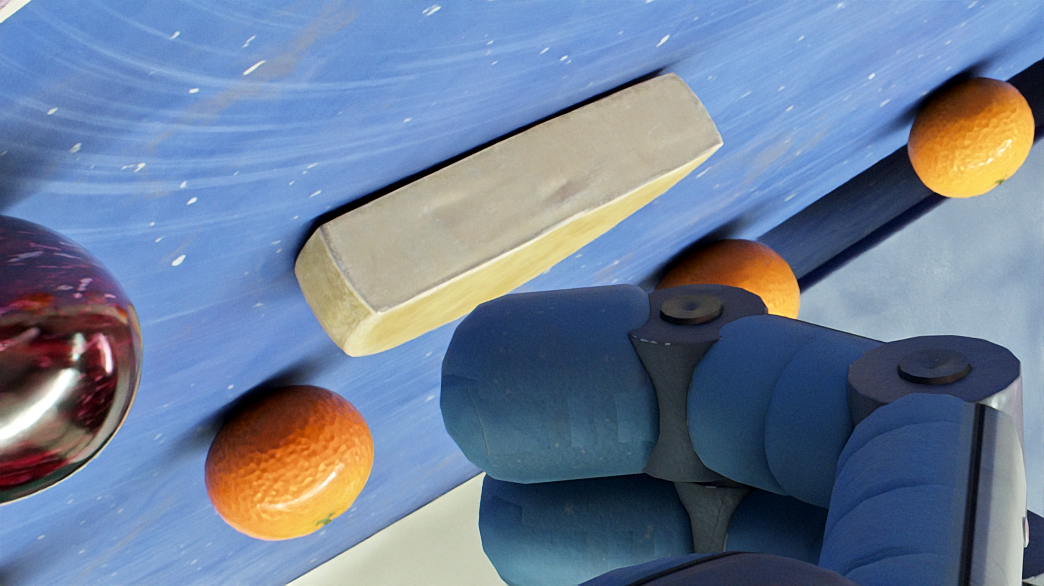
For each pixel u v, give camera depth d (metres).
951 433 0.201
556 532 0.229
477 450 0.221
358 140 0.708
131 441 0.845
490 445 0.220
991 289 1.286
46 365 0.529
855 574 0.184
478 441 0.220
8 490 0.537
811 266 1.430
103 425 0.547
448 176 0.778
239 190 0.681
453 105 0.734
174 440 0.881
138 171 0.618
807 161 1.145
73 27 0.516
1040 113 1.442
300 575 1.297
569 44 0.752
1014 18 1.142
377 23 0.631
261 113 0.637
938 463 0.196
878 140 1.207
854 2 0.927
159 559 1.044
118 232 0.648
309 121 0.666
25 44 0.508
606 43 0.775
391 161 0.746
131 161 0.608
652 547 0.231
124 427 0.823
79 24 0.517
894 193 1.379
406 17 0.641
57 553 0.921
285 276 0.784
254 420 0.883
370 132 0.708
